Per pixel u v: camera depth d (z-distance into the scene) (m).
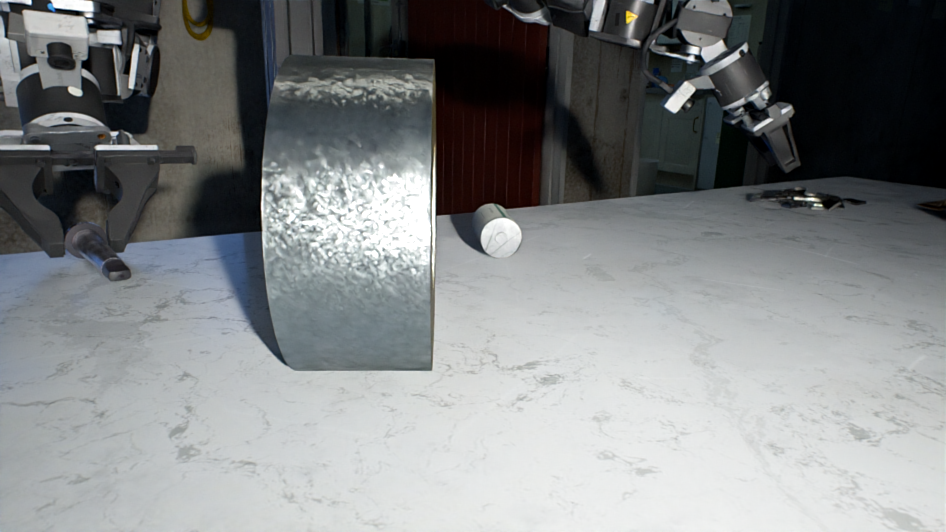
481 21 3.187
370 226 0.247
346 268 0.250
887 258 0.559
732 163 4.250
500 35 3.081
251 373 0.316
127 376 0.311
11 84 0.522
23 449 0.250
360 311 0.259
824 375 0.330
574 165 2.986
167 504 0.220
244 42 2.123
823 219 0.718
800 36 3.628
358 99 0.258
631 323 0.394
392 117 0.254
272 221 0.245
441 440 0.261
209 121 2.123
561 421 0.278
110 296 0.420
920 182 4.744
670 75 7.128
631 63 3.025
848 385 0.319
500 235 0.523
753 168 3.771
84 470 0.238
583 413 0.285
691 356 0.348
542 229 0.641
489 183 3.310
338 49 5.066
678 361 0.341
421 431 0.267
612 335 0.374
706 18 0.757
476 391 0.302
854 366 0.341
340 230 0.247
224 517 0.214
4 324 0.371
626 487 0.234
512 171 3.141
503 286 0.459
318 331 0.265
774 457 0.256
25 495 0.224
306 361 0.284
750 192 0.889
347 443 0.258
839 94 3.956
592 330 0.381
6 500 0.221
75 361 0.326
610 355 0.346
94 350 0.339
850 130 4.111
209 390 0.299
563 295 0.442
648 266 0.518
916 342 0.376
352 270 0.251
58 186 1.947
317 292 0.254
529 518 0.216
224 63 2.106
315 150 0.248
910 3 4.107
